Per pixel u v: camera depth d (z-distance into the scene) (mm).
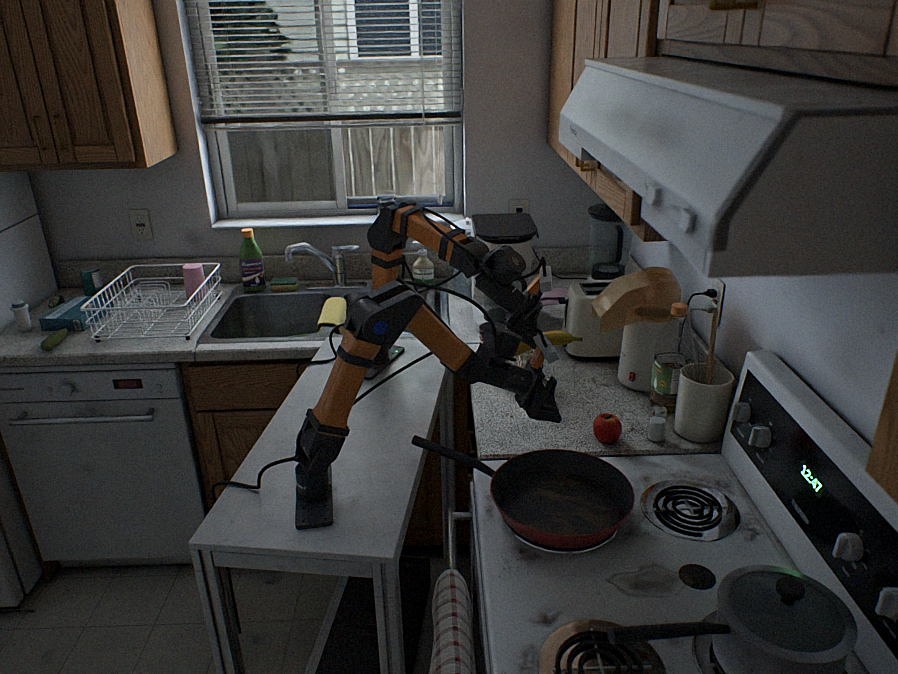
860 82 710
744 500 1424
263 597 2426
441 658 1188
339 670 1846
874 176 567
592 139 1017
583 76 1223
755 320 1576
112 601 2424
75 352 2131
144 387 2185
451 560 1408
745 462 1453
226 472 2343
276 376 2193
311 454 1315
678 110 758
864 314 1173
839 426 1198
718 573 1240
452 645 1193
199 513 2391
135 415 2172
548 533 1256
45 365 2138
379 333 1278
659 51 1251
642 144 813
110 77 2084
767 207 575
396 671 1342
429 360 1934
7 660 2206
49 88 2093
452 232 1610
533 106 2456
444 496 2229
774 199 573
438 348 1380
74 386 2178
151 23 2278
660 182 719
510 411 1757
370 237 1715
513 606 1180
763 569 1093
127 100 2131
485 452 1593
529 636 1122
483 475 1521
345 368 1296
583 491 1436
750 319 1601
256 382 2200
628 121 895
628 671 1046
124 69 2095
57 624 2336
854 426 1210
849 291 1214
